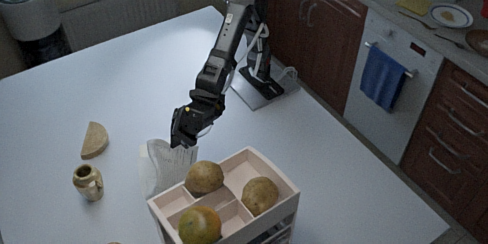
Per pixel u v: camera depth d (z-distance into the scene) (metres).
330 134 1.319
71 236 1.073
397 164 2.204
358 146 1.286
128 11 2.356
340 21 2.134
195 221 0.724
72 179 1.095
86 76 1.505
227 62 1.032
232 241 0.784
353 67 2.200
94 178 1.092
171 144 1.183
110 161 1.242
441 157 1.919
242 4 1.044
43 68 1.537
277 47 2.792
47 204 1.137
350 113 2.376
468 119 1.701
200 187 0.802
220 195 0.870
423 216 1.118
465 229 2.057
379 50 1.891
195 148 1.213
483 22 1.736
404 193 1.169
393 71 1.850
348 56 2.197
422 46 1.732
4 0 1.743
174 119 1.125
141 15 2.422
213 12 1.792
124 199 1.152
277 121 1.356
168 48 1.618
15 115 1.370
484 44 1.613
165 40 1.653
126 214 1.120
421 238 1.073
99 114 1.374
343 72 2.290
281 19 2.596
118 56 1.584
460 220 1.974
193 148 1.212
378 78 1.958
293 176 1.209
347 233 1.084
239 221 0.860
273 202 0.853
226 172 0.945
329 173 1.216
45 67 1.540
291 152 1.269
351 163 1.241
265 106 1.403
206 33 1.686
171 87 1.465
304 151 1.272
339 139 1.305
